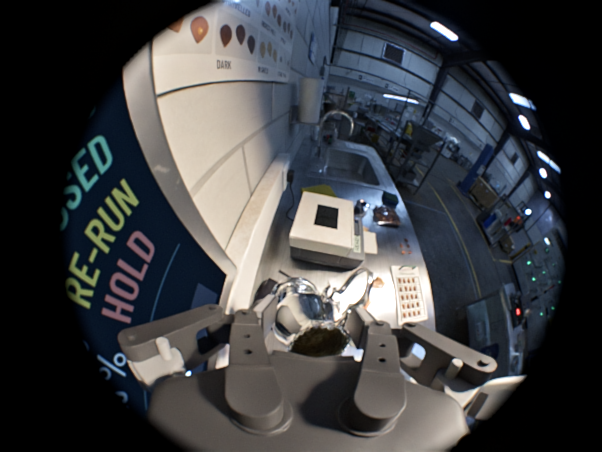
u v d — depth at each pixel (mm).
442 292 1404
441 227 2153
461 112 4643
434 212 2387
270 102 314
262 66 174
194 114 106
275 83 286
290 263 495
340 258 452
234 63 105
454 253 1827
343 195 740
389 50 3214
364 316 81
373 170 983
